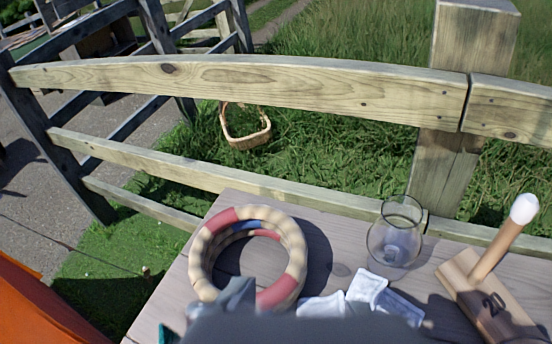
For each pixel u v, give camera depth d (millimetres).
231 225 412
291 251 352
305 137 1975
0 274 669
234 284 141
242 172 793
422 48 2152
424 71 408
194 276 338
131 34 3095
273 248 422
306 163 1828
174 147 2110
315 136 1924
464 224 585
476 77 373
